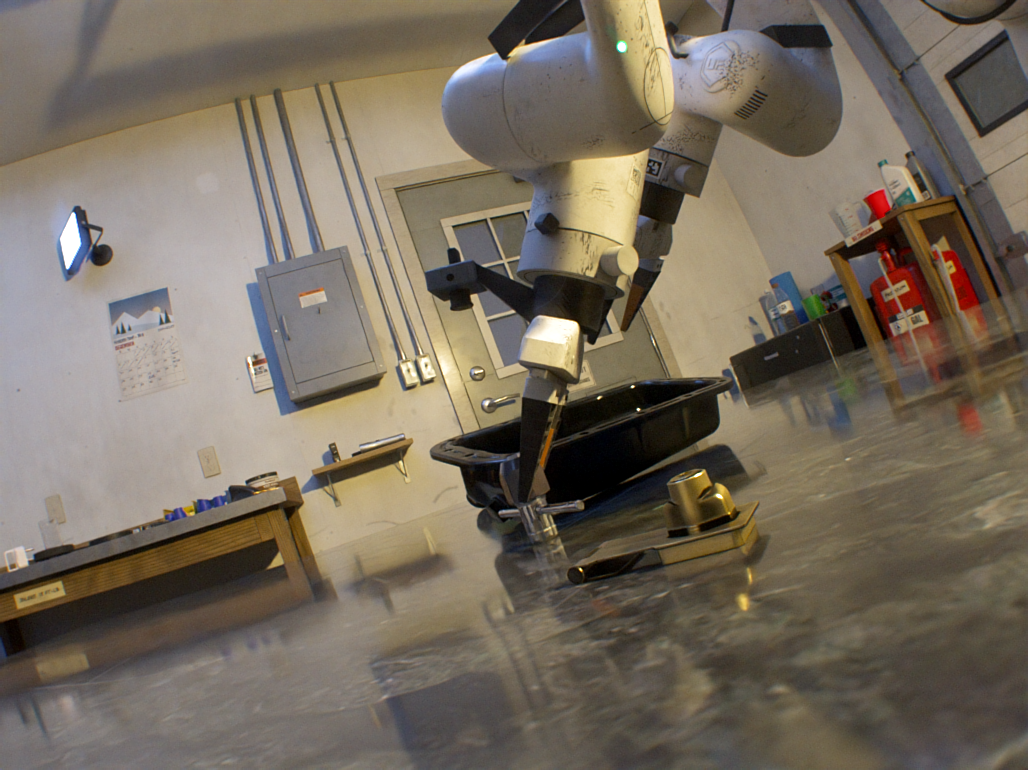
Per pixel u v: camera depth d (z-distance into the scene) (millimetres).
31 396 1834
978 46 1513
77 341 1935
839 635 104
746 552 187
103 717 222
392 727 142
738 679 106
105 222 2067
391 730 140
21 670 489
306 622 354
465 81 321
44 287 1936
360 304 2154
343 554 889
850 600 117
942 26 1601
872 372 594
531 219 380
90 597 1737
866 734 70
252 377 2088
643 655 137
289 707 182
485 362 2374
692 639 135
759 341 2793
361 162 2442
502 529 523
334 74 2451
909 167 1906
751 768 75
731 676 108
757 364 2385
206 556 1403
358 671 207
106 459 1874
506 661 169
